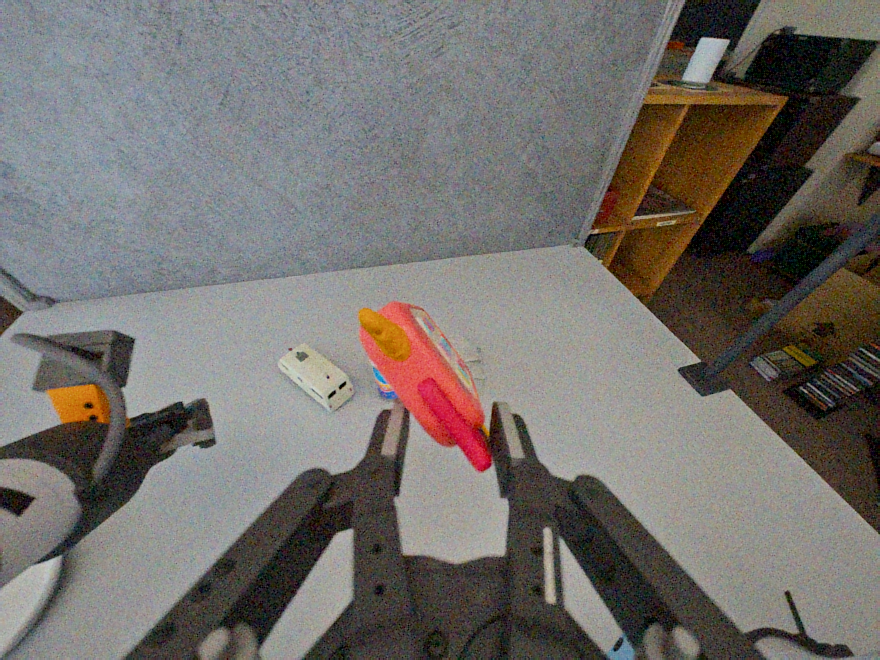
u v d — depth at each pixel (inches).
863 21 72.52
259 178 21.74
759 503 16.72
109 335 9.14
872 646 13.03
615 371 22.43
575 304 27.39
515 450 4.61
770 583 14.32
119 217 21.07
